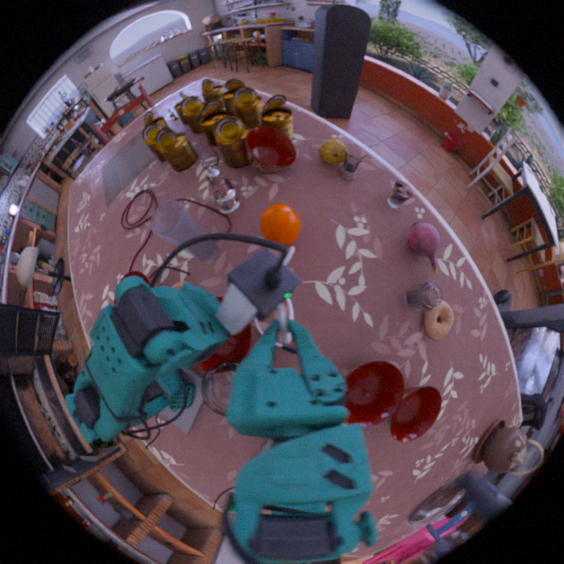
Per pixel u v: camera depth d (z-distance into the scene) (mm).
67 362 916
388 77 1184
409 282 342
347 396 295
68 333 1108
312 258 359
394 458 266
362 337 328
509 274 1035
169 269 368
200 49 1642
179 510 719
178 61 1701
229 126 308
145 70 1305
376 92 1523
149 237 387
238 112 382
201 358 126
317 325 336
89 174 489
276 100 312
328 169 398
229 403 88
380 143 1317
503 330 292
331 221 372
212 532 589
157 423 282
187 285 166
